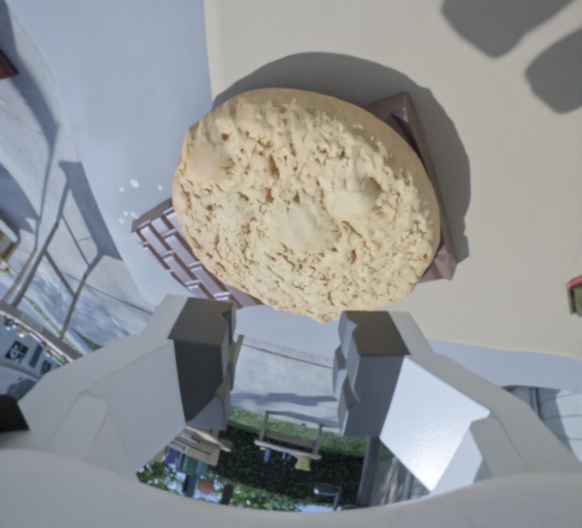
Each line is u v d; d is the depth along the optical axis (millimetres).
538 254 107
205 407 52
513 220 101
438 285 140
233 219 109
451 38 64
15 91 985
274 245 116
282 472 5887
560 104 63
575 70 57
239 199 103
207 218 115
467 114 79
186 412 52
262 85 91
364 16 68
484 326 156
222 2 71
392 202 90
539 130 71
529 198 91
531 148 77
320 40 77
